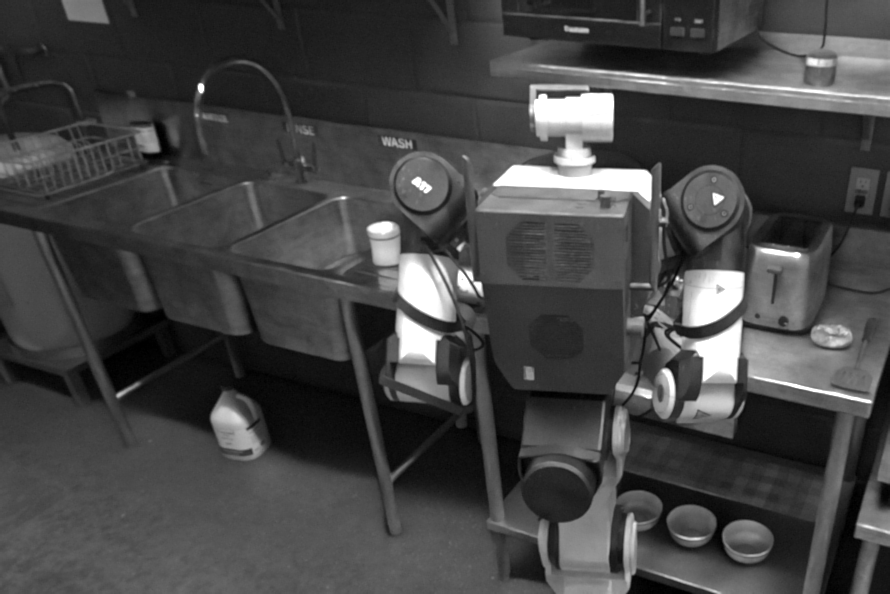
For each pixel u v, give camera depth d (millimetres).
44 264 2947
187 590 2358
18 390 3258
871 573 1818
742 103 2025
